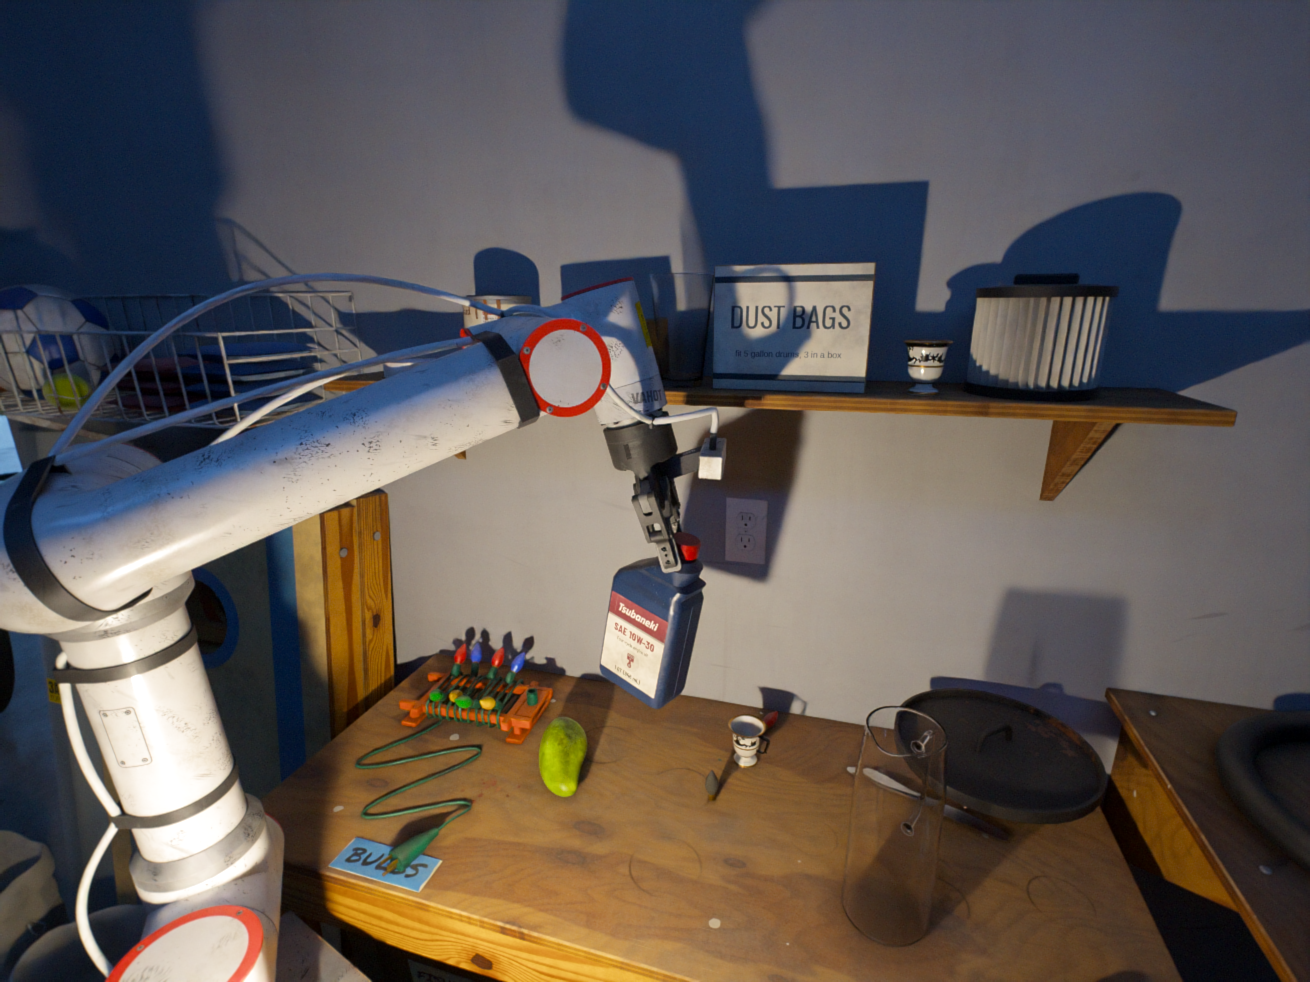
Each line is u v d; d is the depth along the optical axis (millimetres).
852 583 1070
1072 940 751
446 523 1274
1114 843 884
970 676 1056
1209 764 831
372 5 1034
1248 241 803
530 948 783
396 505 1298
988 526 984
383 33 1042
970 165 864
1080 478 930
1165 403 741
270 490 458
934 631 1053
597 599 1222
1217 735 886
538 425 1156
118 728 572
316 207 1164
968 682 1060
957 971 717
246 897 635
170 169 1231
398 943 855
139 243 1301
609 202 1013
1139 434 894
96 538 422
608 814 939
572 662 1280
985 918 778
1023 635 1014
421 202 1103
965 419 952
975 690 1018
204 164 1206
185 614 608
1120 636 973
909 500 1007
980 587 1012
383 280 620
